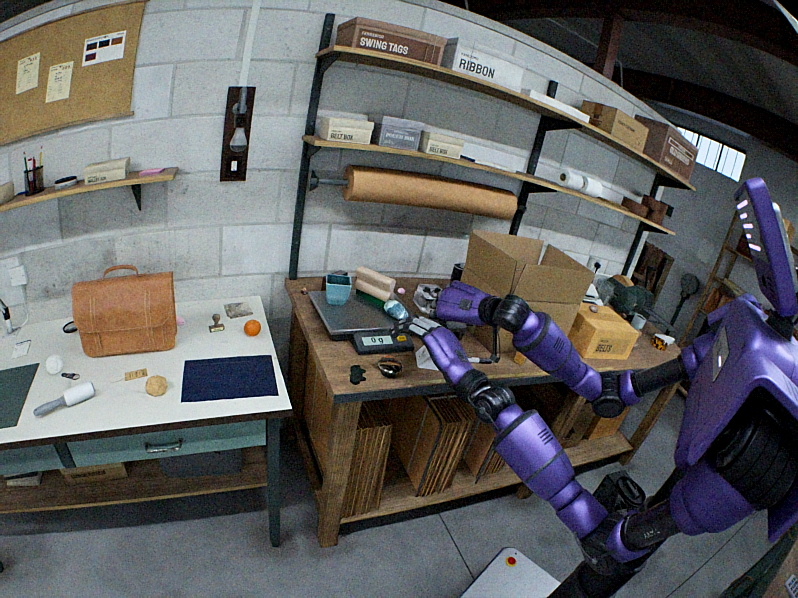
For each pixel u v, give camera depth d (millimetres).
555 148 1664
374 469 1574
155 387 1128
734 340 576
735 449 422
